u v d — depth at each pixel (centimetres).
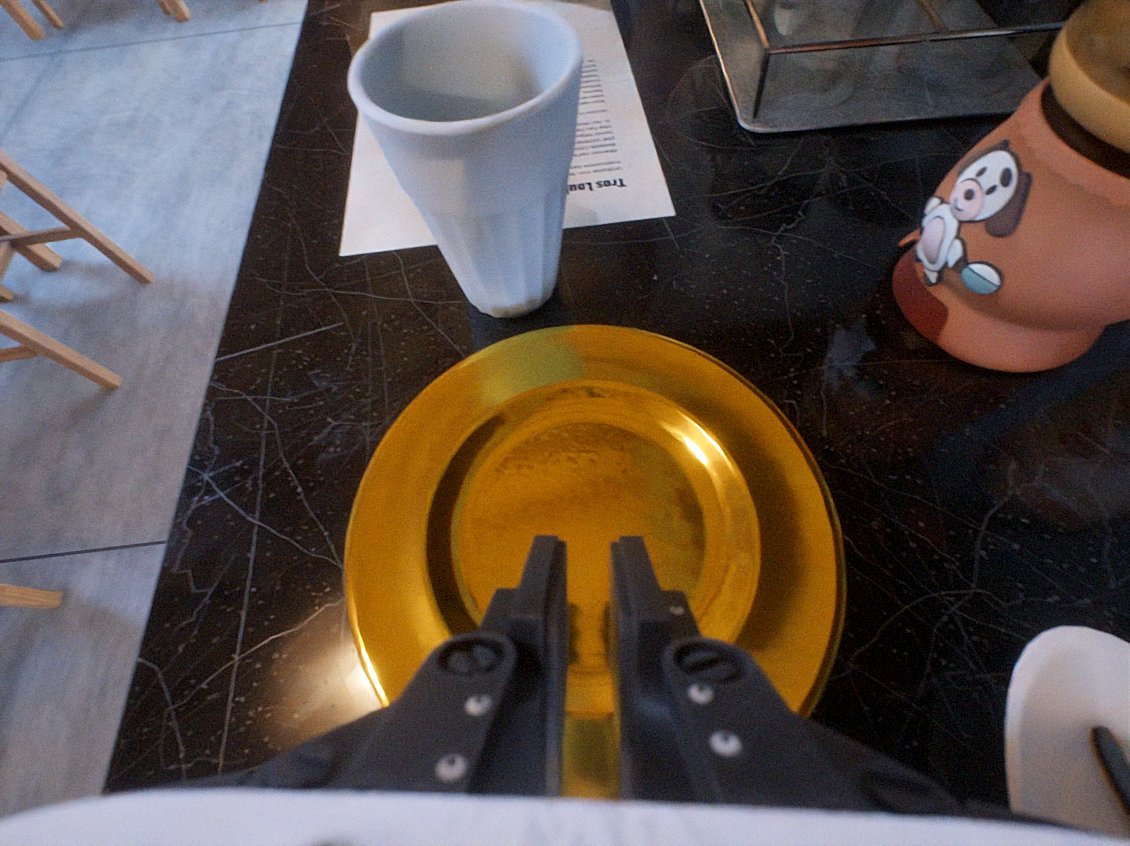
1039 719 13.2
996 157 15.8
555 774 7.5
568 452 18.2
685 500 17.1
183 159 177.3
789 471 16.7
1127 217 13.7
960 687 14.8
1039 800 12.6
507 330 21.8
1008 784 12.4
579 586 16.1
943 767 13.9
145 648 16.7
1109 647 13.5
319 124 29.7
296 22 217.4
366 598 15.6
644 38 31.8
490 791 6.2
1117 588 15.7
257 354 22.1
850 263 22.4
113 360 137.3
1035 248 15.4
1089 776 13.3
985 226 16.1
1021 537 16.6
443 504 17.3
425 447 18.1
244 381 21.4
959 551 16.5
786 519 16.1
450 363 21.2
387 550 16.4
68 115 194.8
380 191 26.5
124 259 141.8
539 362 19.4
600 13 33.4
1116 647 13.5
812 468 16.6
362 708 15.5
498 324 22.0
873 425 18.8
